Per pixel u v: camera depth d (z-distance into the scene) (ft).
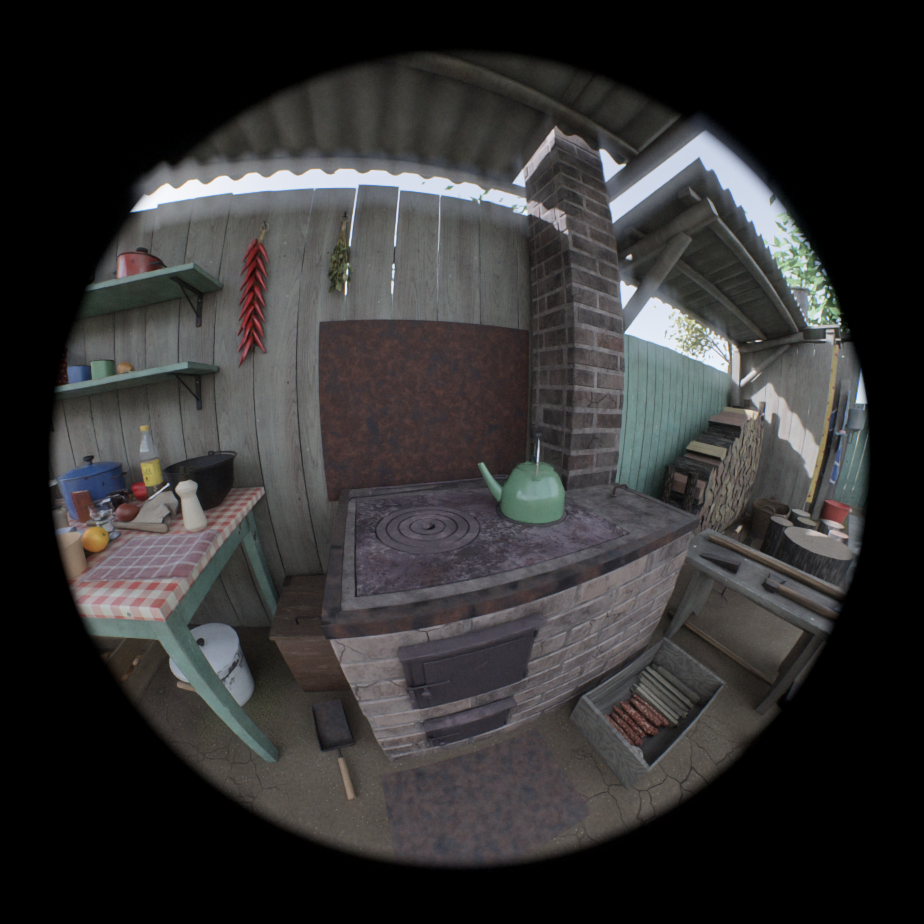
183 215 1.774
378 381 3.231
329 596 1.460
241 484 2.926
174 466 2.105
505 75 1.340
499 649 1.576
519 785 1.562
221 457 2.581
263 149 1.832
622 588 2.032
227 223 2.064
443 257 3.102
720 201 1.910
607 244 2.736
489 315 3.480
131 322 1.882
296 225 2.392
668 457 6.171
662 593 2.440
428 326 3.260
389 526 2.427
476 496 3.172
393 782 1.584
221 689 1.301
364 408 3.250
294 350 2.829
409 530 2.367
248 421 2.816
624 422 5.300
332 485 3.319
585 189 2.456
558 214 2.595
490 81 1.376
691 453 5.288
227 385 2.623
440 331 3.321
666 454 6.108
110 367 1.654
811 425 4.424
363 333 3.039
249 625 3.276
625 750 1.468
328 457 3.233
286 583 3.082
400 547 2.089
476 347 3.511
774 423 5.588
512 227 3.249
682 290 4.352
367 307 2.990
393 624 1.351
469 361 3.525
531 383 3.891
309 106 1.521
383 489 3.361
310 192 2.300
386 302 3.045
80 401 1.763
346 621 1.280
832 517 4.700
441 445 3.659
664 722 1.816
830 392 3.991
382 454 3.443
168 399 2.333
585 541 2.123
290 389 2.919
